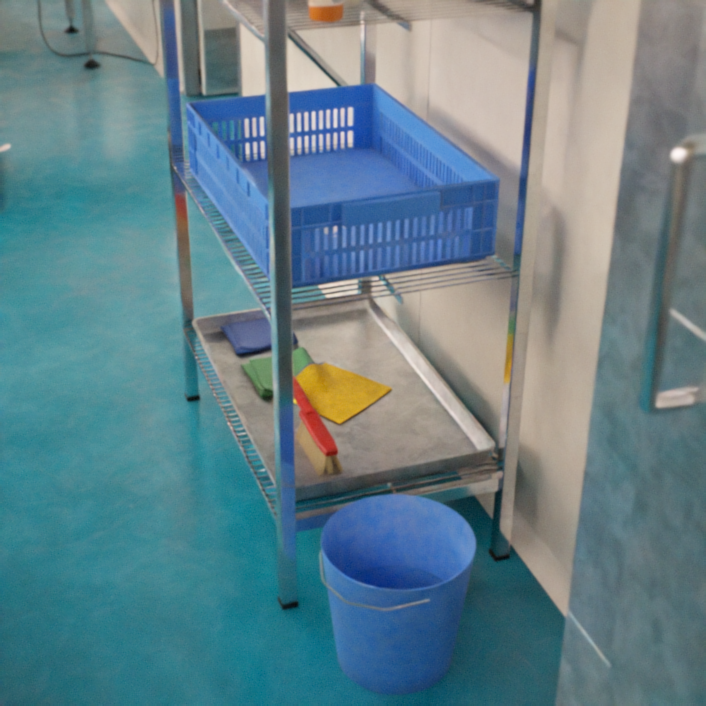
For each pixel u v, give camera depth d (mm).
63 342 3308
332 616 2202
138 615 2370
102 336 3339
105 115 4944
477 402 2727
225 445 2884
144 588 2438
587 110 2079
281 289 2056
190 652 2283
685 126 1298
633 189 1414
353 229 2399
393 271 2261
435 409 2644
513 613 2385
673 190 1165
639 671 1501
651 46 1334
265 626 2346
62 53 5708
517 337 2271
